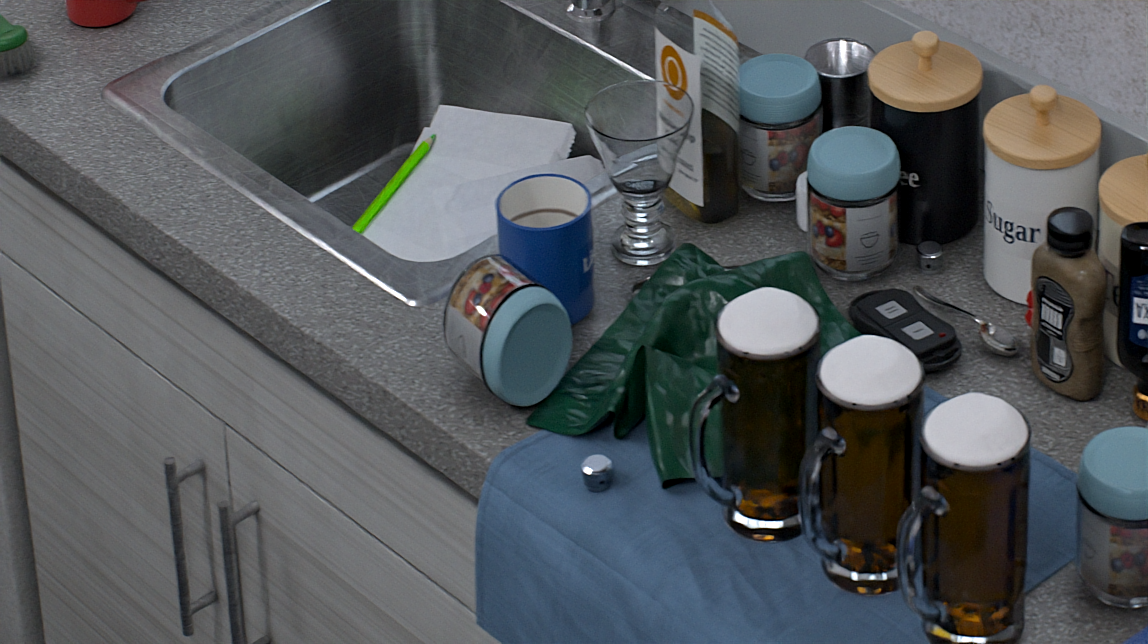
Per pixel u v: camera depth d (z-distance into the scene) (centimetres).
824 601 245.8
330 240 291.1
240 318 287.8
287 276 287.1
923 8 301.4
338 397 278.5
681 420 260.2
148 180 301.9
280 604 306.3
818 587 247.2
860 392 239.5
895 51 289.3
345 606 296.6
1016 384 269.4
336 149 336.1
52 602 346.8
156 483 319.1
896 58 288.1
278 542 303.0
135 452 320.7
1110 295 269.3
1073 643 240.8
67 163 305.3
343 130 336.2
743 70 294.8
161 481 318.1
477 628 279.6
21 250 327.5
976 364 272.1
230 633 316.1
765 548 251.6
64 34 326.8
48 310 326.7
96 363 321.7
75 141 308.5
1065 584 246.8
